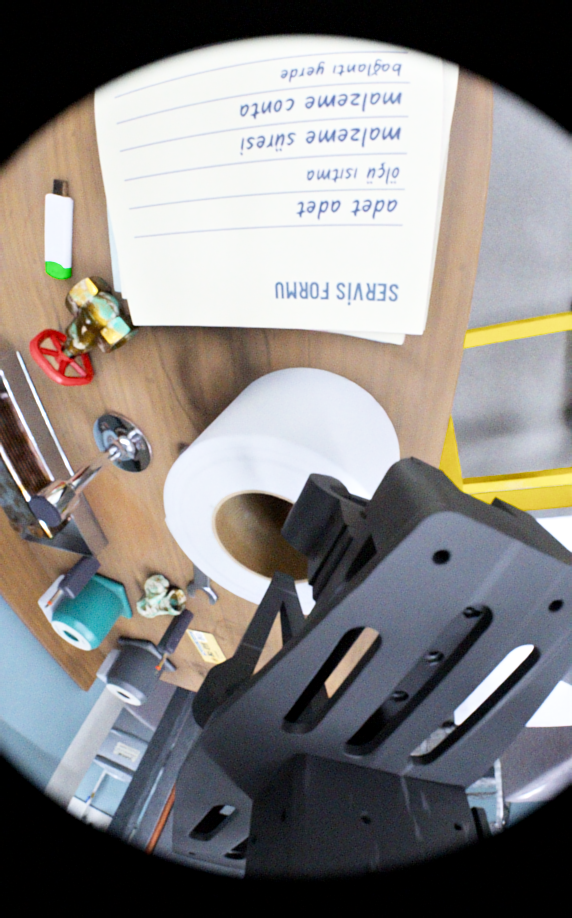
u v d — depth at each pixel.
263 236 0.213
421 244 0.194
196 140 0.190
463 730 0.070
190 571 0.472
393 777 0.073
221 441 0.199
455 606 0.057
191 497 0.230
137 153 0.200
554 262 0.864
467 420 1.168
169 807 0.725
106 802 2.493
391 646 0.060
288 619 0.167
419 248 0.195
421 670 0.082
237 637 0.539
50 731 0.638
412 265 0.201
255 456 0.198
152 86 0.175
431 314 0.232
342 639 0.079
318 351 0.266
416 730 0.068
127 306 0.285
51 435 0.389
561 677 0.063
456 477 0.417
